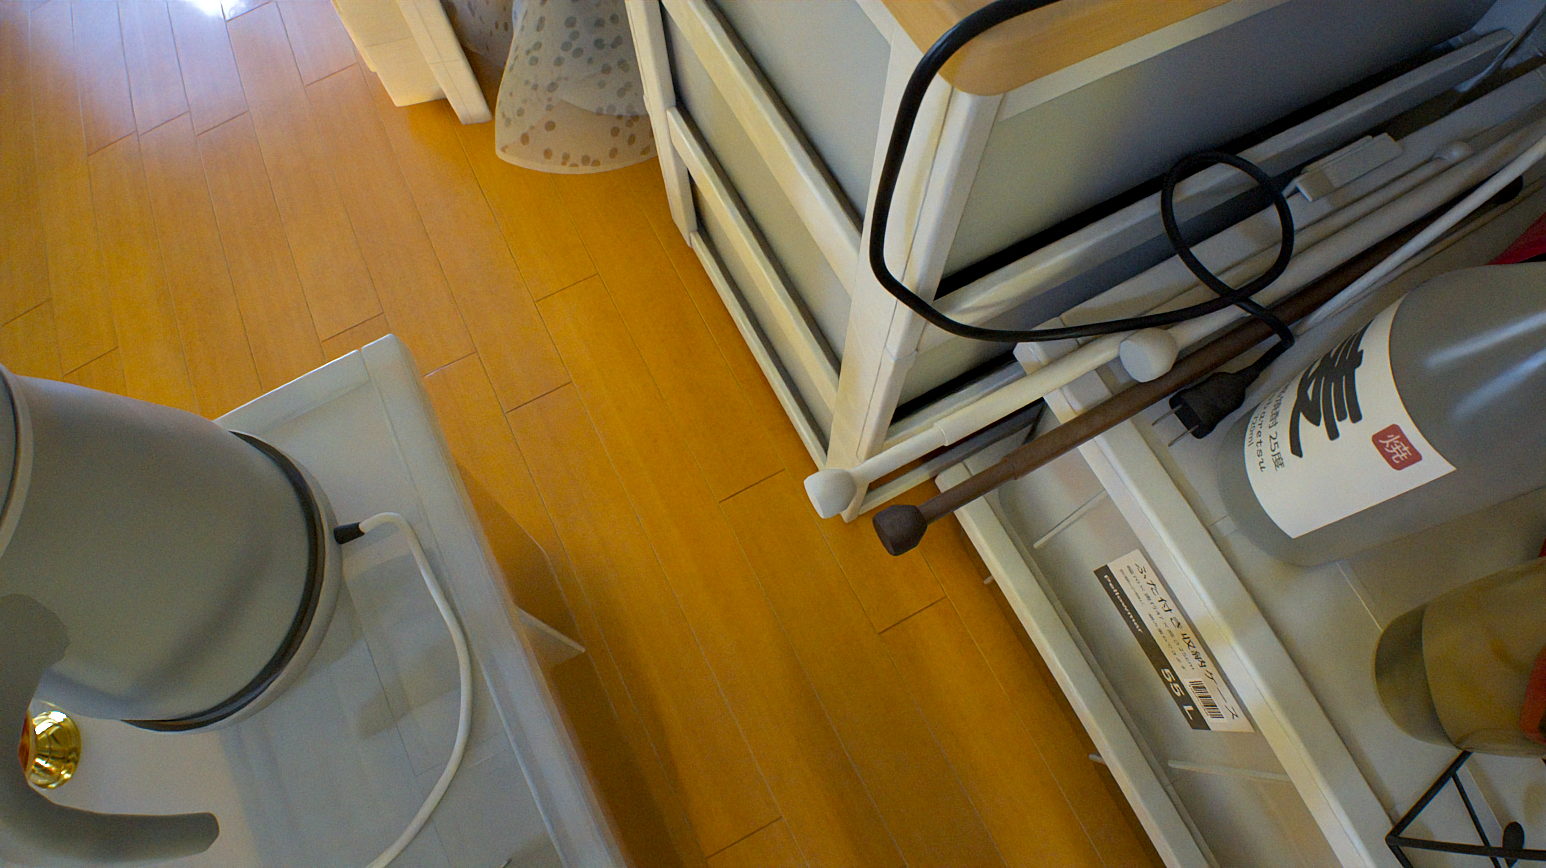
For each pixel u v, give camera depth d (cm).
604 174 94.3
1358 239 41.4
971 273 58.5
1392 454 27.9
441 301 88.9
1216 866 56.1
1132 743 58.9
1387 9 39.6
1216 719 45.2
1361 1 37.1
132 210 94.1
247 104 99.2
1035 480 54.5
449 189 93.9
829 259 46.5
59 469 26.9
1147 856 68.5
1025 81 24.6
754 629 76.8
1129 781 58.0
